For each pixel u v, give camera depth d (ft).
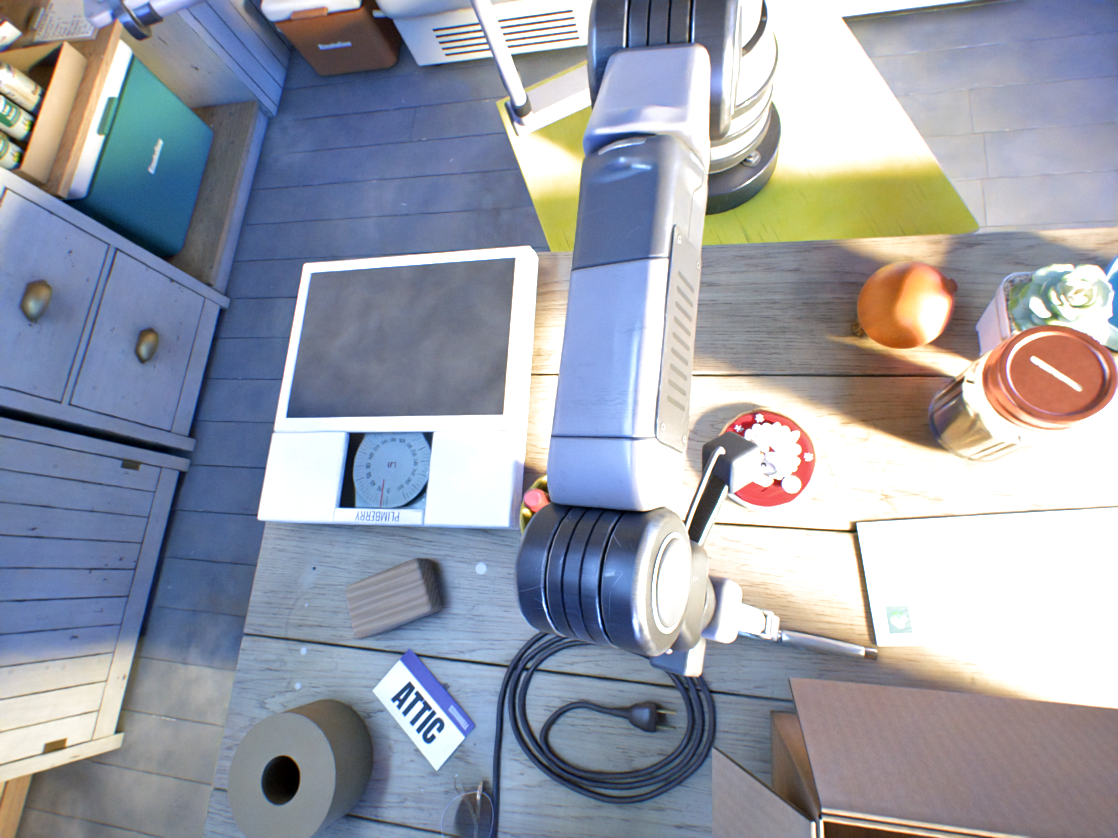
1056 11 4.934
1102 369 1.281
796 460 1.751
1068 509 1.615
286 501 1.967
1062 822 0.887
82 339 4.643
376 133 6.221
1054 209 4.519
